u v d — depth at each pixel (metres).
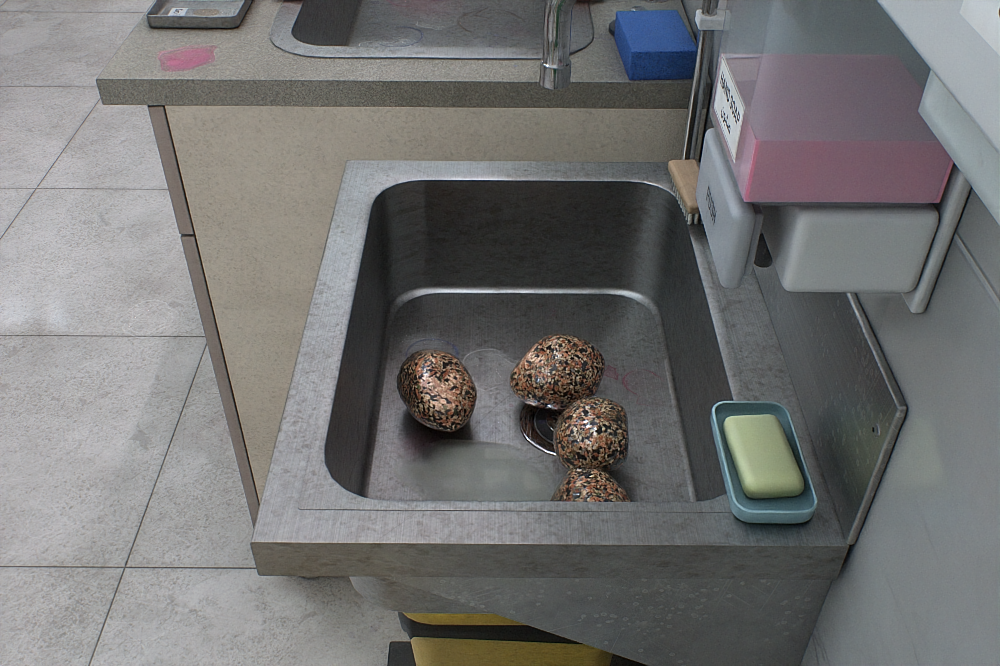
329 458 0.672
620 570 0.612
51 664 1.473
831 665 0.636
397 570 0.613
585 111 1.024
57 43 3.241
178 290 2.196
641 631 0.676
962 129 0.346
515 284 1.004
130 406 1.906
